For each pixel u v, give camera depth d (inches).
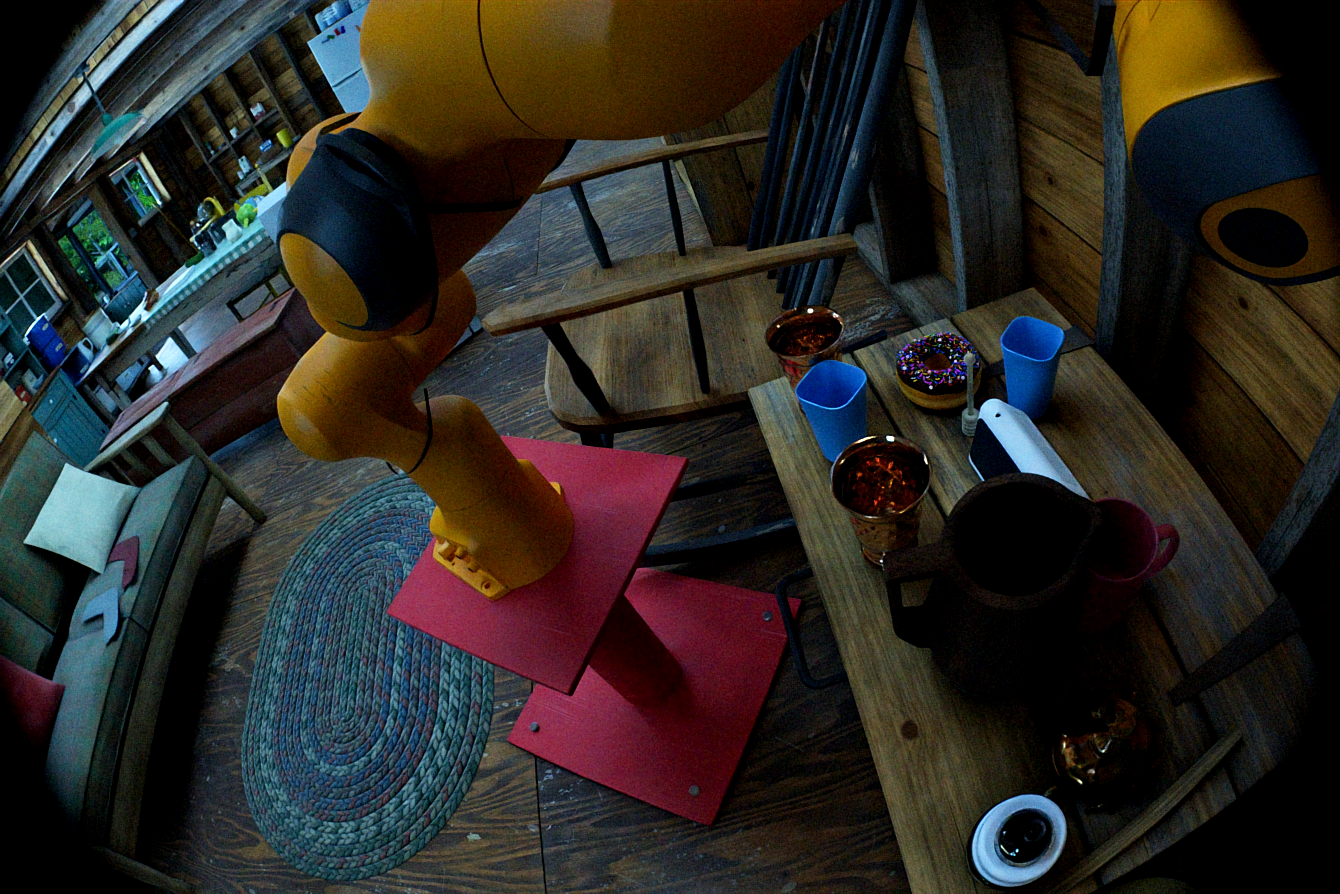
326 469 81.77
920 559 15.55
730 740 39.50
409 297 11.79
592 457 35.52
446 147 10.30
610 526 31.60
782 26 7.70
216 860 41.75
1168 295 24.80
